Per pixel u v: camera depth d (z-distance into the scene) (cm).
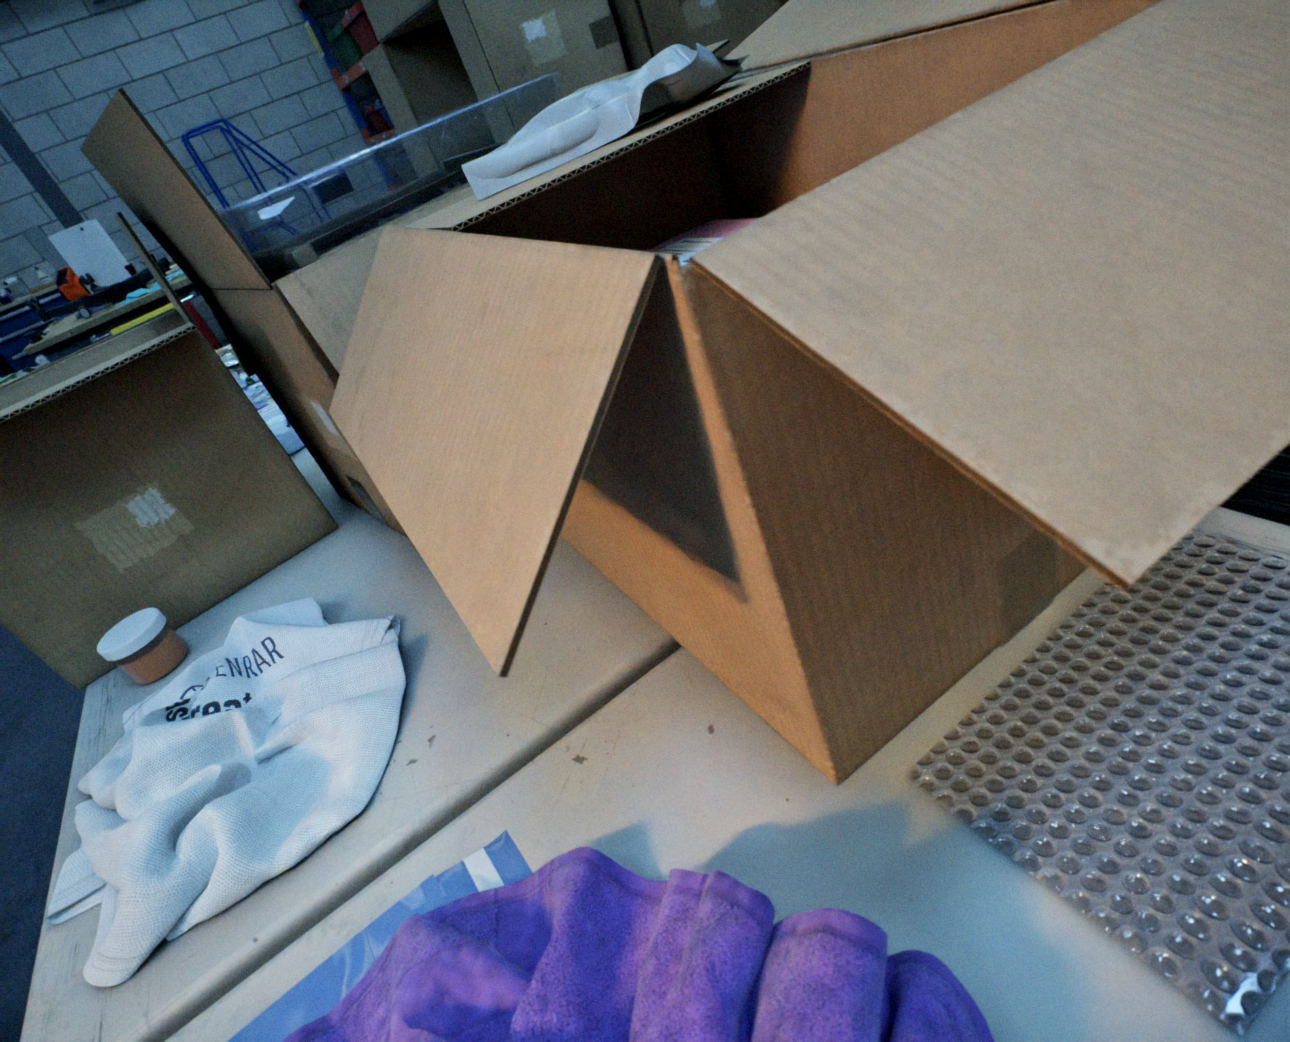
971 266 21.8
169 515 75.1
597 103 53.9
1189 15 29.3
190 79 603.6
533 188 46.2
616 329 24.2
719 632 41.4
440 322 39.6
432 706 54.8
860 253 22.6
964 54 43.4
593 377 24.8
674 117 52.5
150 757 51.6
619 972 34.4
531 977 34.0
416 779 49.4
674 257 23.7
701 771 42.4
